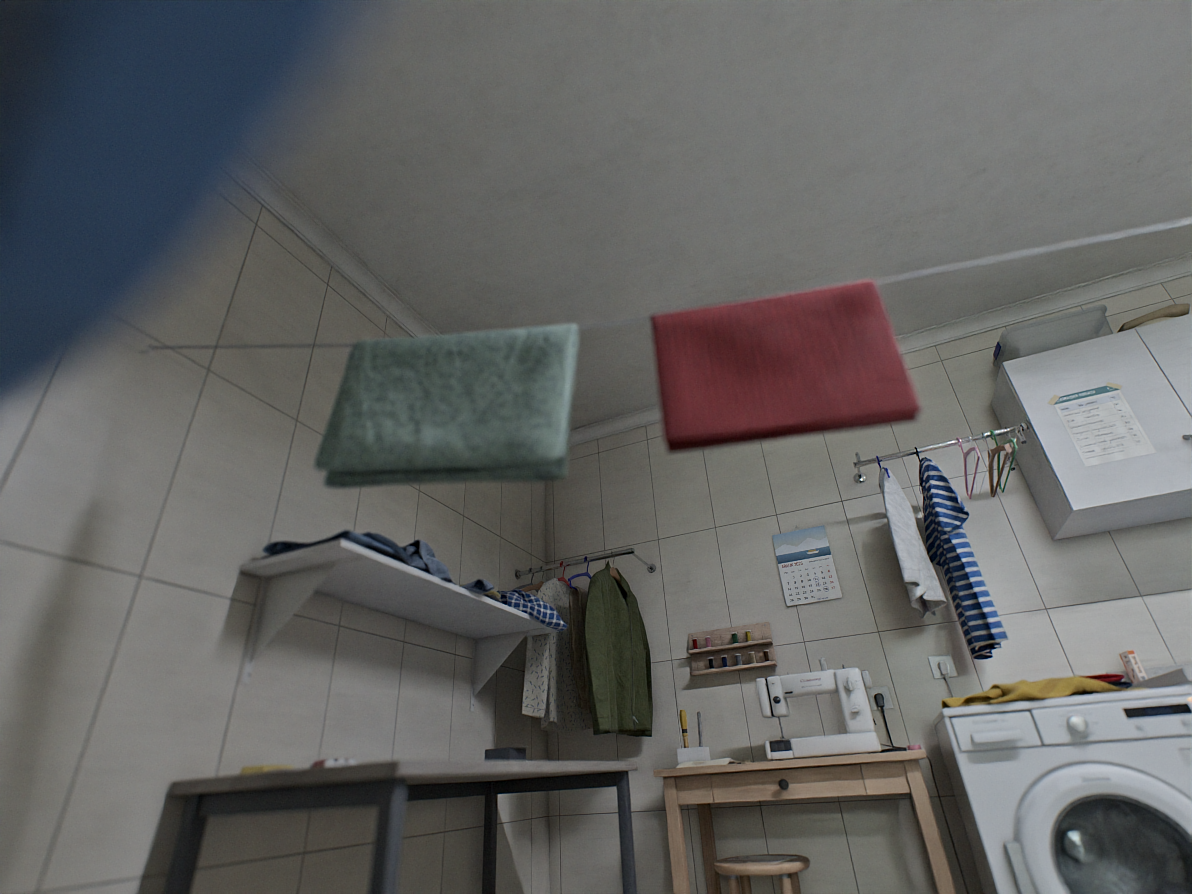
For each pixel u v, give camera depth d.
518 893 2.371
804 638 2.589
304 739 1.671
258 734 1.552
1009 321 2.805
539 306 2.611
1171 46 1.800
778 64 1.778
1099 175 2.189
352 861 1.716
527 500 3.270
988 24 1.716
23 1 0.149
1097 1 1.680
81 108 0.139
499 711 2.553
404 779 1.162
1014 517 2.461
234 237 1.874
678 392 1.131
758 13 1.655
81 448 1.338
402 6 1.590
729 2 1.628
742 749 2.502
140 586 1.380
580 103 1.845
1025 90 1.893
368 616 2.001
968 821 1.826
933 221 2.330
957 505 2.090
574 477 3.458
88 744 1.219
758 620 2.699
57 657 1.207
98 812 1.206
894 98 1.890
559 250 2.345
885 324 1.125
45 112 0.139
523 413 1.159
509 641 2.443
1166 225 1.131
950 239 2.416
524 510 3.209
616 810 2.600
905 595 2.501
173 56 0.131
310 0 0.125
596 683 2.262
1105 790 1.512
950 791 2.170
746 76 1.803
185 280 1.680
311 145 1.911
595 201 2.158
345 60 1.698
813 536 2.749
